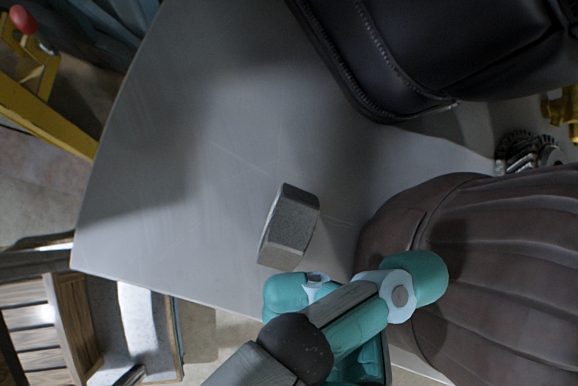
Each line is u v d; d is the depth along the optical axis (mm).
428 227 139
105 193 100
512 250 88
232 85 98
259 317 204
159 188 118
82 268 116
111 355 651
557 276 74
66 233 484
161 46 63
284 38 88
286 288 96
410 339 189
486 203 102
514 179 94
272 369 53
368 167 173
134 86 71
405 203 156
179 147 109
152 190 117
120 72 304
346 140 153
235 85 99
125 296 597
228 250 166
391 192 193
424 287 74
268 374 52
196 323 899
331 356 63
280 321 57
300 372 58
